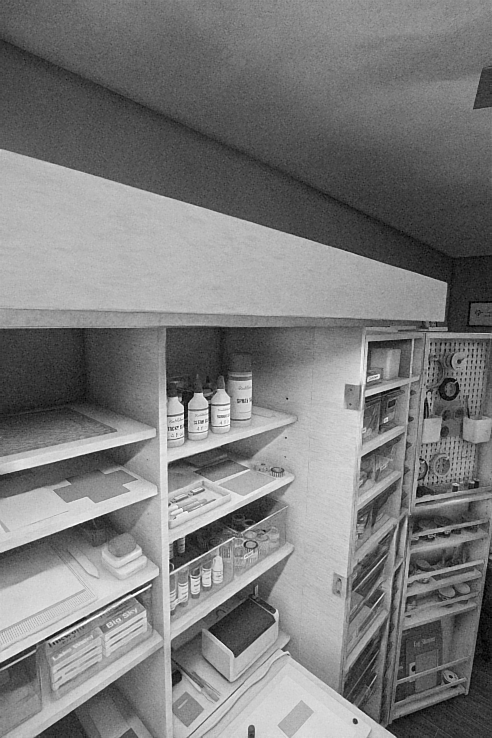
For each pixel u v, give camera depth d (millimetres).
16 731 619
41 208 222
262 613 1189
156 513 796
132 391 821
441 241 2727
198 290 318
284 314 409
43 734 904
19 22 740
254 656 1118
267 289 384
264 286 380
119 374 855
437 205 1893
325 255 457
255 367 1238
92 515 677
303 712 970
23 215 216
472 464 1621
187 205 300
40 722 636
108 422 794
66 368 948
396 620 1483
